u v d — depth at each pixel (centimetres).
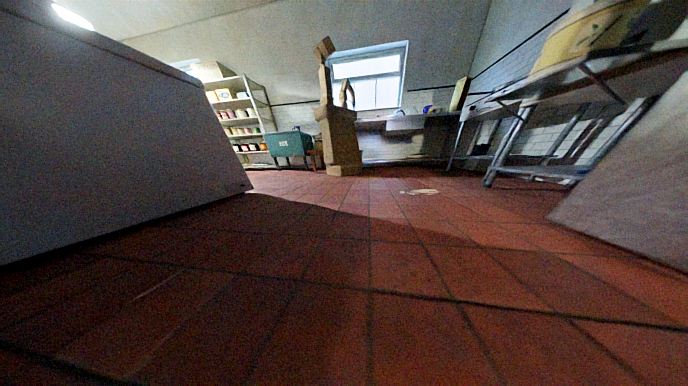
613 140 65.3
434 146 225.0
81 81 37.6
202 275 28.9
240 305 22.7
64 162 35.7
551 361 15.5
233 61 202.3
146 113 48.6
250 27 179.8
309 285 25.7
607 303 21.0
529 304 21.2
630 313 19.6
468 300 22.2
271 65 198.3
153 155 50.4
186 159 59.6
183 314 21.6
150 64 49.1
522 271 27.0
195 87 62.2
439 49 166.2
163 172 52.9
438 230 41.9
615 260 28.7
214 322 20.5
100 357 17.2
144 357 17.0
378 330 18.8
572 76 41.9
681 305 20.3
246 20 176.8
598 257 29.6
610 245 33.0
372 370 15.4
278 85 210.5
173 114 55.3
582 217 32.9
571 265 28.0
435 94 189.3
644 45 31.6
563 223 36.0
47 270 31.9
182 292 25.3
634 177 26.5
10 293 26.4
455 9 148.6
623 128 62.7
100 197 40.6
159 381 15.2
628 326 18.2
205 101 66.0
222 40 191.1
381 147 238.0
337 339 18.0
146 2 160.1
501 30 131.2
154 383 15.1
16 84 30.7
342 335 18.4
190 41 196.8
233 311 21.9
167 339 18.8
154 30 194.5
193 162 62.0
